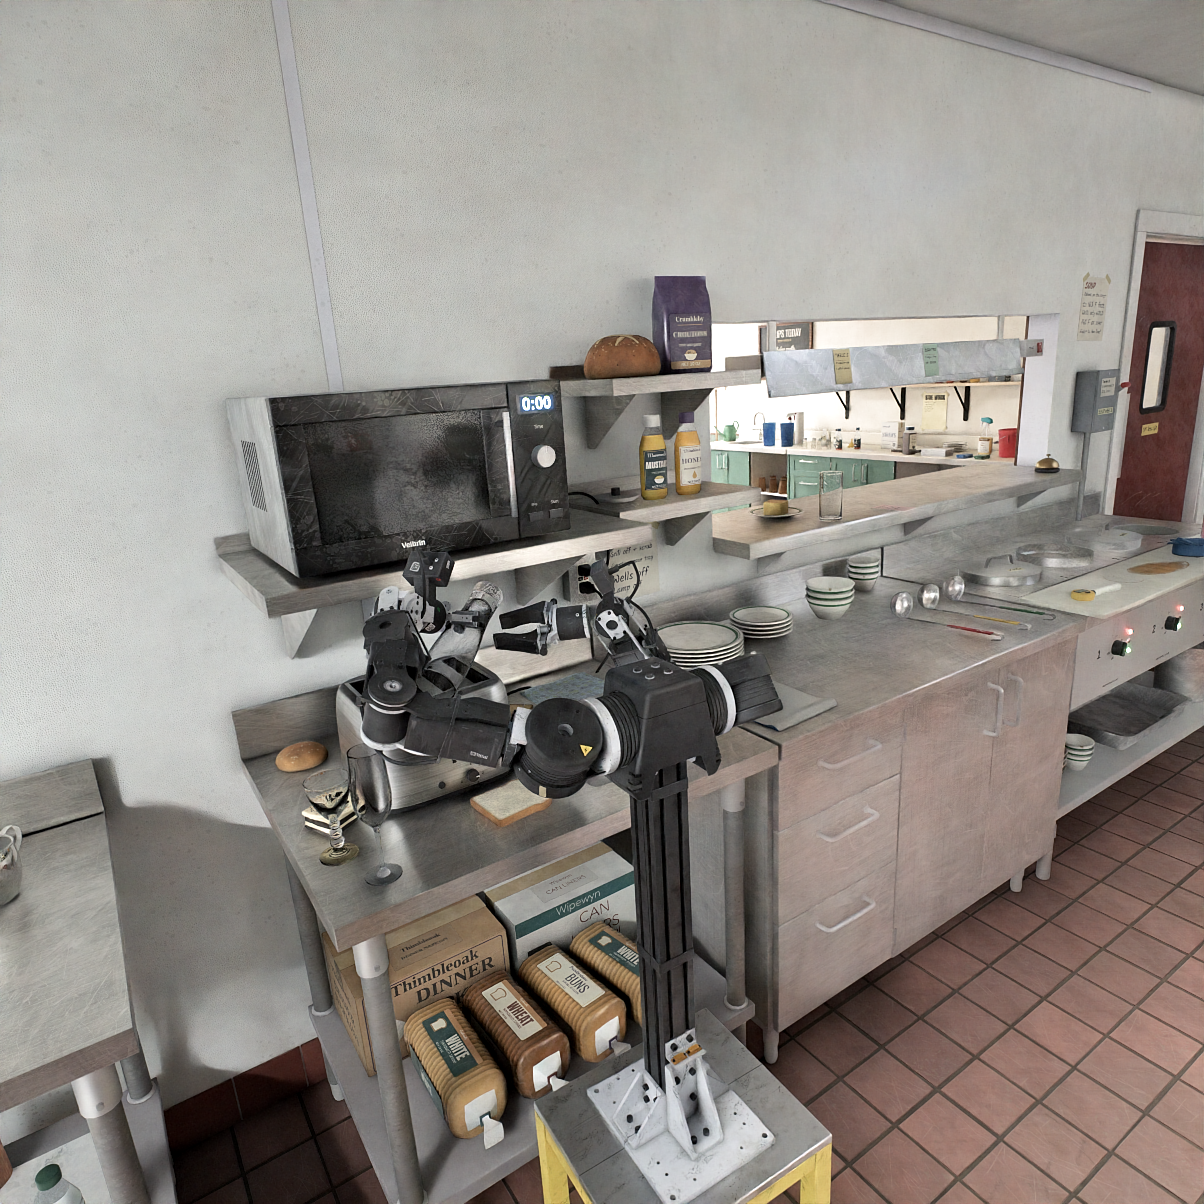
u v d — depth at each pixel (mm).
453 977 1727
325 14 1521
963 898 2190
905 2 2295
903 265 2557
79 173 1365
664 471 1937
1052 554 2938
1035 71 2728
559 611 1328
